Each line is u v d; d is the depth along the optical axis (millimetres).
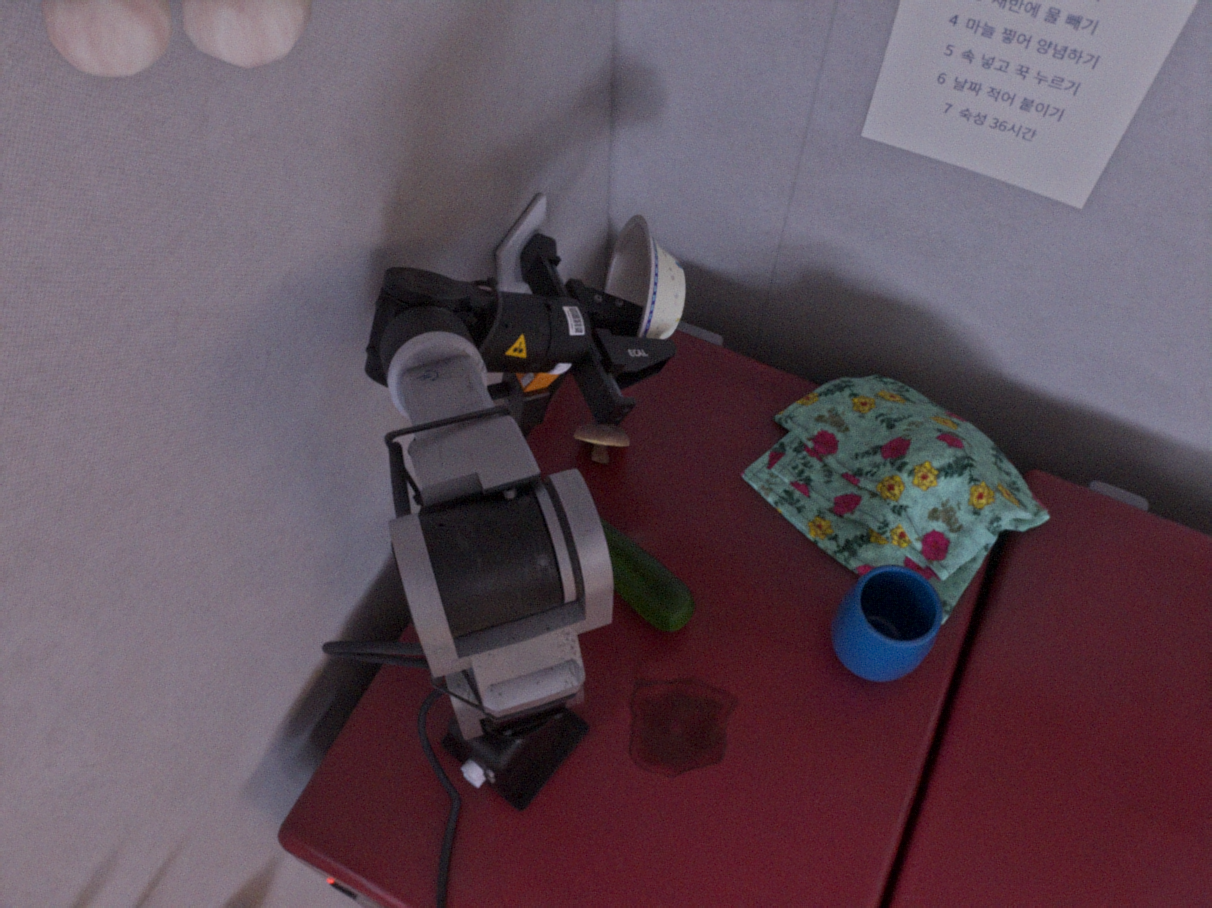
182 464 575
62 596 522
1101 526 931
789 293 1090
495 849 775
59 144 409
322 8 530
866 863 770
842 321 1086
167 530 586
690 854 773
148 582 588
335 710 946
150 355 513
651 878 764
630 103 983
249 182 532
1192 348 901
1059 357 984
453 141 723
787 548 917
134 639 597
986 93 802
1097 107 767
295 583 766
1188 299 864
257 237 557
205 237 517
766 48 864
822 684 848
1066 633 873
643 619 879
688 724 828
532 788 795
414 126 665
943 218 918
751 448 975
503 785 764
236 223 535
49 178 412
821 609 885
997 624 877
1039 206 861
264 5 373
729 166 988
